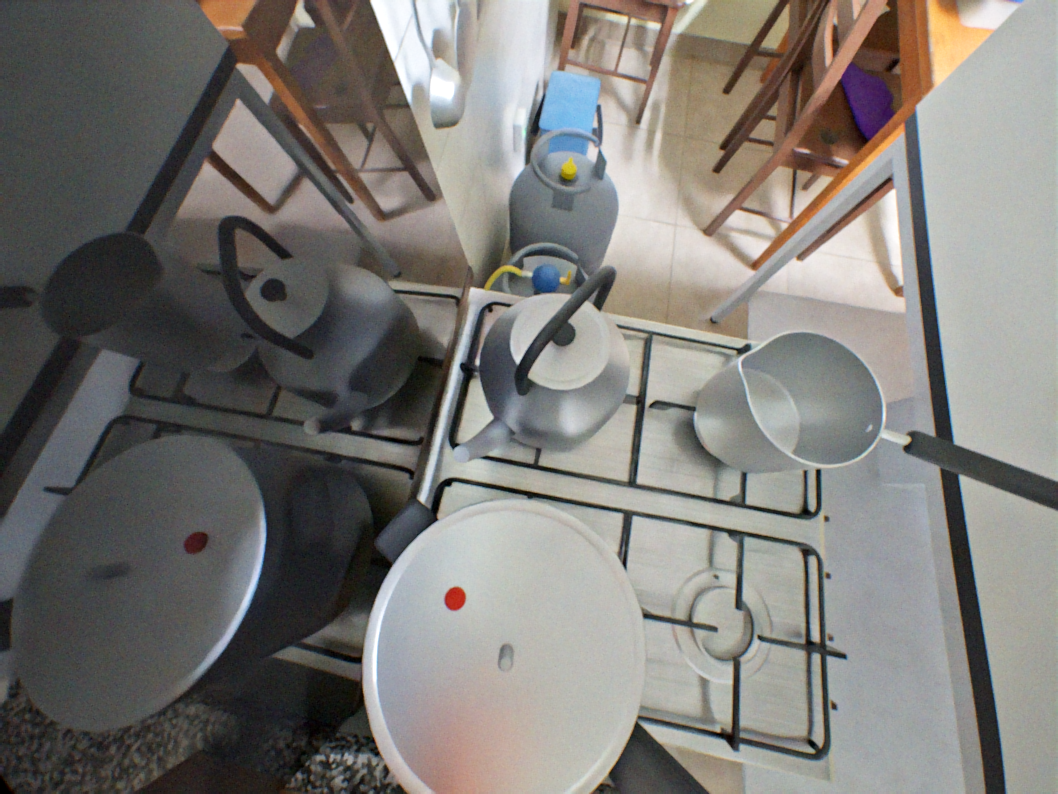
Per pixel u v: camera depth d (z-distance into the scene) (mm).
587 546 294
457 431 514
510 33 1023
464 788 251
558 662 267
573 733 260
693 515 499
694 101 1825
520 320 368
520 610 273
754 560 488
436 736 256
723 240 1625
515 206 1176
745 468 453
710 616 468
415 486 438
